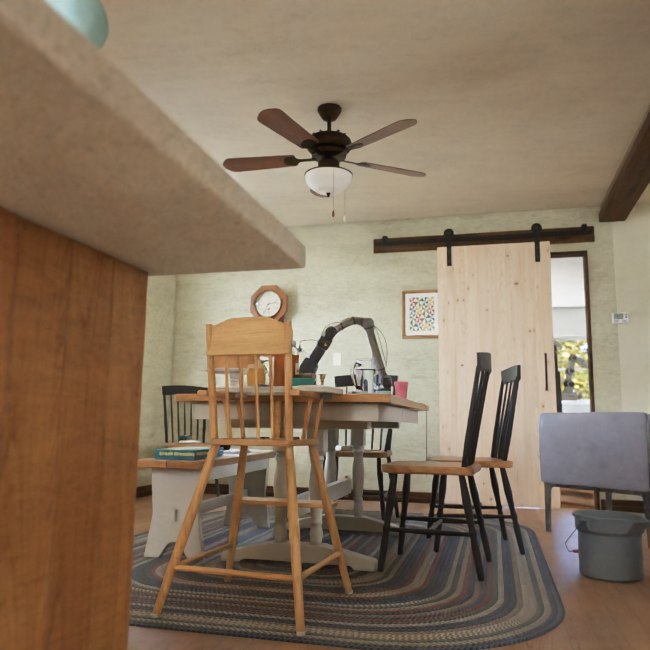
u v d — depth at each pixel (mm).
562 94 3536
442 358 5371
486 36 3018
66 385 831
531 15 2859
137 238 848
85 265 877
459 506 3639
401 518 3173
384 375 3684
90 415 879
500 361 5249
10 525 729
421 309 5550
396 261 5682
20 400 750
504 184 4866
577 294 9367
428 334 5503
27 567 754
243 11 2858
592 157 4357
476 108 3705
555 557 3184
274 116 3201
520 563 3009
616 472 3614
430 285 5574
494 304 5329
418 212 5534
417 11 2842
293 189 5029
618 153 4287
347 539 3568
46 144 562
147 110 545
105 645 899
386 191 5045
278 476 2966
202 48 3146
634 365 5069
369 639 1918
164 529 3033
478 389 2859
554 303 10076
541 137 4065
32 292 774
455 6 2805
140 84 3491
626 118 3800
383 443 5474
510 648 1874
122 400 956
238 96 3605
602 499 4975
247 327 2263
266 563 2937
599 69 3283
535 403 5133
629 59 3191
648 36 3001
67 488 828
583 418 3816
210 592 2425
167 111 3791
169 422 6003
